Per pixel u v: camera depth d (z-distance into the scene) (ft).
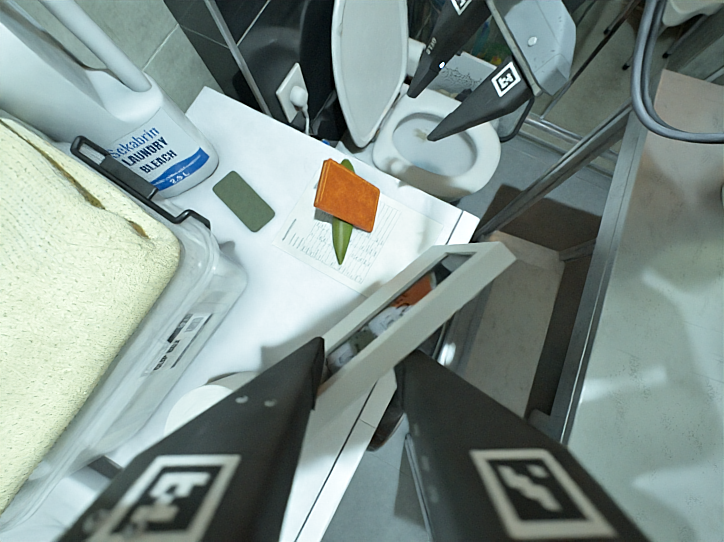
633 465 1.200
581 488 0.184
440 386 0.309
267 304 1.467
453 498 0.184
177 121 1.253
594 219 4.432
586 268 4.307
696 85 1.491
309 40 1.955
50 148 0.934
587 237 4.386
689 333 1.285
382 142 3.114
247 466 0.198
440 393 0.294
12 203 0.765
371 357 0.385
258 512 0.176
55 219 0.710
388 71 2.831
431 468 0.228
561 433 1.288
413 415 0.303
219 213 1.553
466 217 1.528
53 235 0.703
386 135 3.127
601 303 1.330
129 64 1.047
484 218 4.461
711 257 1.340
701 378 1.253
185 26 1.485
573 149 2.172
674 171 1.414
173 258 0.873
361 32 2.227
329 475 1.336
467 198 4.520
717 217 1.372
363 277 1.479
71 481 1.376
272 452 0.215
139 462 0.200
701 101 1.475
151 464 0.197
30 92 0.873
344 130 3.190
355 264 1.491
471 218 1.527
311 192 1.561
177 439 0.221
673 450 1.207
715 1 3.889
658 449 1.208
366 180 1.454
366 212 1.455
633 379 1.256
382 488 3.854
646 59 0.611
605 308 1.309
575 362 1.363
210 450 0.210
